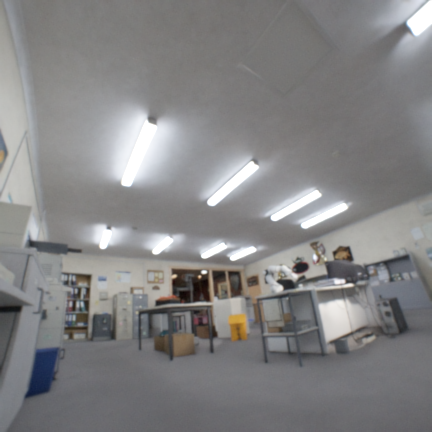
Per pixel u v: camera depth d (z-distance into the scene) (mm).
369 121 2592
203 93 2128
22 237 983
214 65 1859
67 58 1637
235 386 1504
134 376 1957
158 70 1849
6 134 1634
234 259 8946
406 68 1962
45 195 3458
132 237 5657
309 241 7507
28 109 1967
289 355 2271
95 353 3404
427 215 4756
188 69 1873
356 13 1533
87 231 5037
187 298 13986
